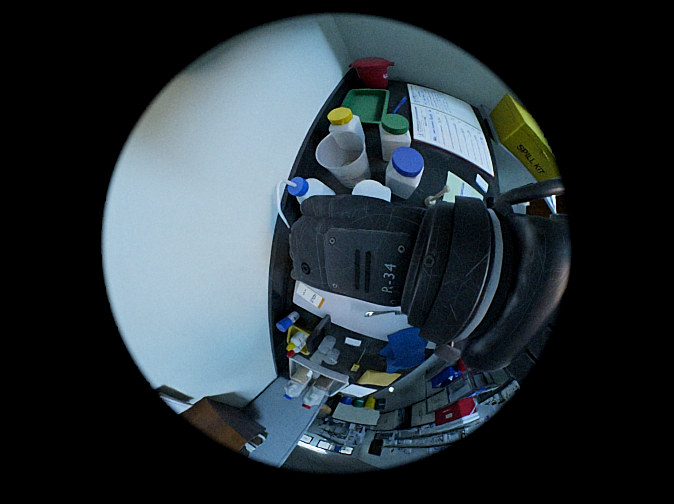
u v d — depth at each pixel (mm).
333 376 344
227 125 79
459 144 158
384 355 297
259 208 227
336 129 203
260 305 302
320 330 274
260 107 101
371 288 53
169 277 64
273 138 173
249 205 201
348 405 1190
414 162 141
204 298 133
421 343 248
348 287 62
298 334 369
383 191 164
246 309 249
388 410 1186
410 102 179
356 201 61
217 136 77
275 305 344
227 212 160
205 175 96
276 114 139
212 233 142
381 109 227
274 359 405
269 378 397
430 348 242
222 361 140
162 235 51
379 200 59
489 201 154
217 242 155
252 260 248
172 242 70
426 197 238
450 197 212
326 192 253
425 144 210
